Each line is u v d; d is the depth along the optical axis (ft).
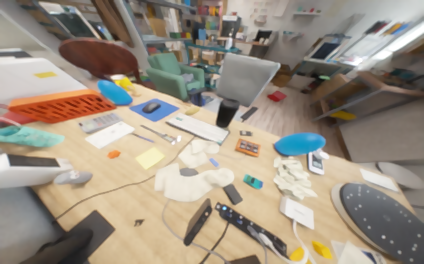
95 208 0.751
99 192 0.820
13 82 1.275
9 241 0.552
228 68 2.320
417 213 2.048
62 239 0.623
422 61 3.676
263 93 7.275
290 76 8.520
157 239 0.667
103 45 1.777
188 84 4.536
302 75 7.698
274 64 1.792
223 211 0.760
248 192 0.903
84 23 4.913
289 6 6.097
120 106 1.632
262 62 1.869
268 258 0.647
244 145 1.183
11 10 4.033
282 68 8.284
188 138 1.279
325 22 5.991
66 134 1.183
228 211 0.763
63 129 1.230
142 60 4.551
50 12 4.001
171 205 0.797
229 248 0.664
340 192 0.878
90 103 1.380
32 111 1.083
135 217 0.733
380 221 0.743
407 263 0.608
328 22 5.945
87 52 1.771
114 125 1.312
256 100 6.452
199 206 0.806
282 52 7.993
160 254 0.625
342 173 1.102
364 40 5.898
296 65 7.776
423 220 1.959
